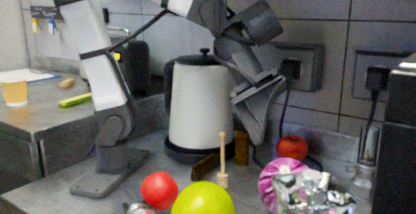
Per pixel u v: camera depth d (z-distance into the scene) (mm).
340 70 782
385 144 318
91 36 664
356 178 654
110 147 716
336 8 759
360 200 649
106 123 691
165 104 931
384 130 316
